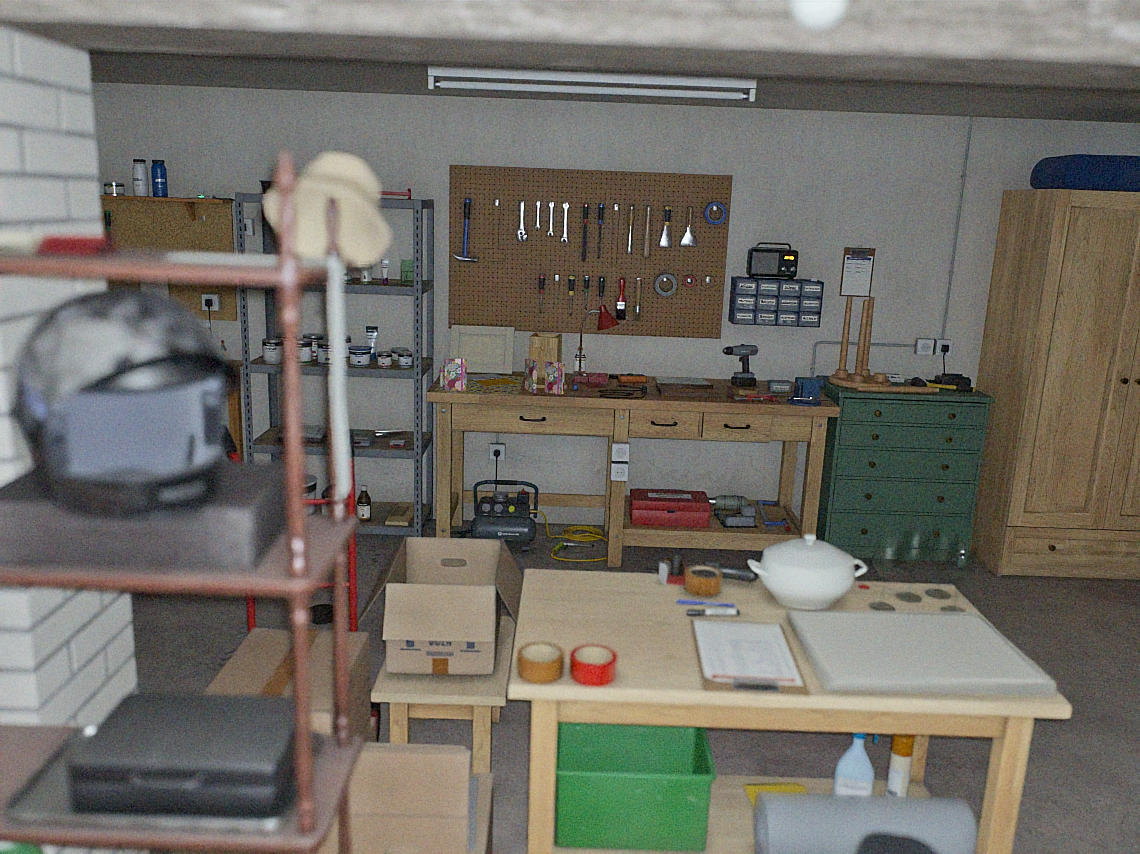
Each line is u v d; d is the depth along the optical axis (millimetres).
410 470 5327
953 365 5175
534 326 5110
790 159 4925
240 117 4887
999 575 4859
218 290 5059
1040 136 4894
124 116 4888
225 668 2347
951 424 4778
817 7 1042
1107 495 4736
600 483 5340
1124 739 3378
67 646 1732
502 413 4603
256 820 1326
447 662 2864
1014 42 1401
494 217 4976
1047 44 1401
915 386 4829
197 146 4921
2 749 1472
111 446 1353
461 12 1394
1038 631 4231
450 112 4877
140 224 4980
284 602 4230
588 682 2006
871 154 4918
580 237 4999
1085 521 4768
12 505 1197
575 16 1394
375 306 5112
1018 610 4448
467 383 4771
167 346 1123
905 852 1383
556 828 2334
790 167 4935
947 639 2237
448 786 2178
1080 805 2989
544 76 3578
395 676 2901
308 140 4912
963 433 4779
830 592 2394
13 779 1400
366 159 4933
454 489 5237
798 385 4569
